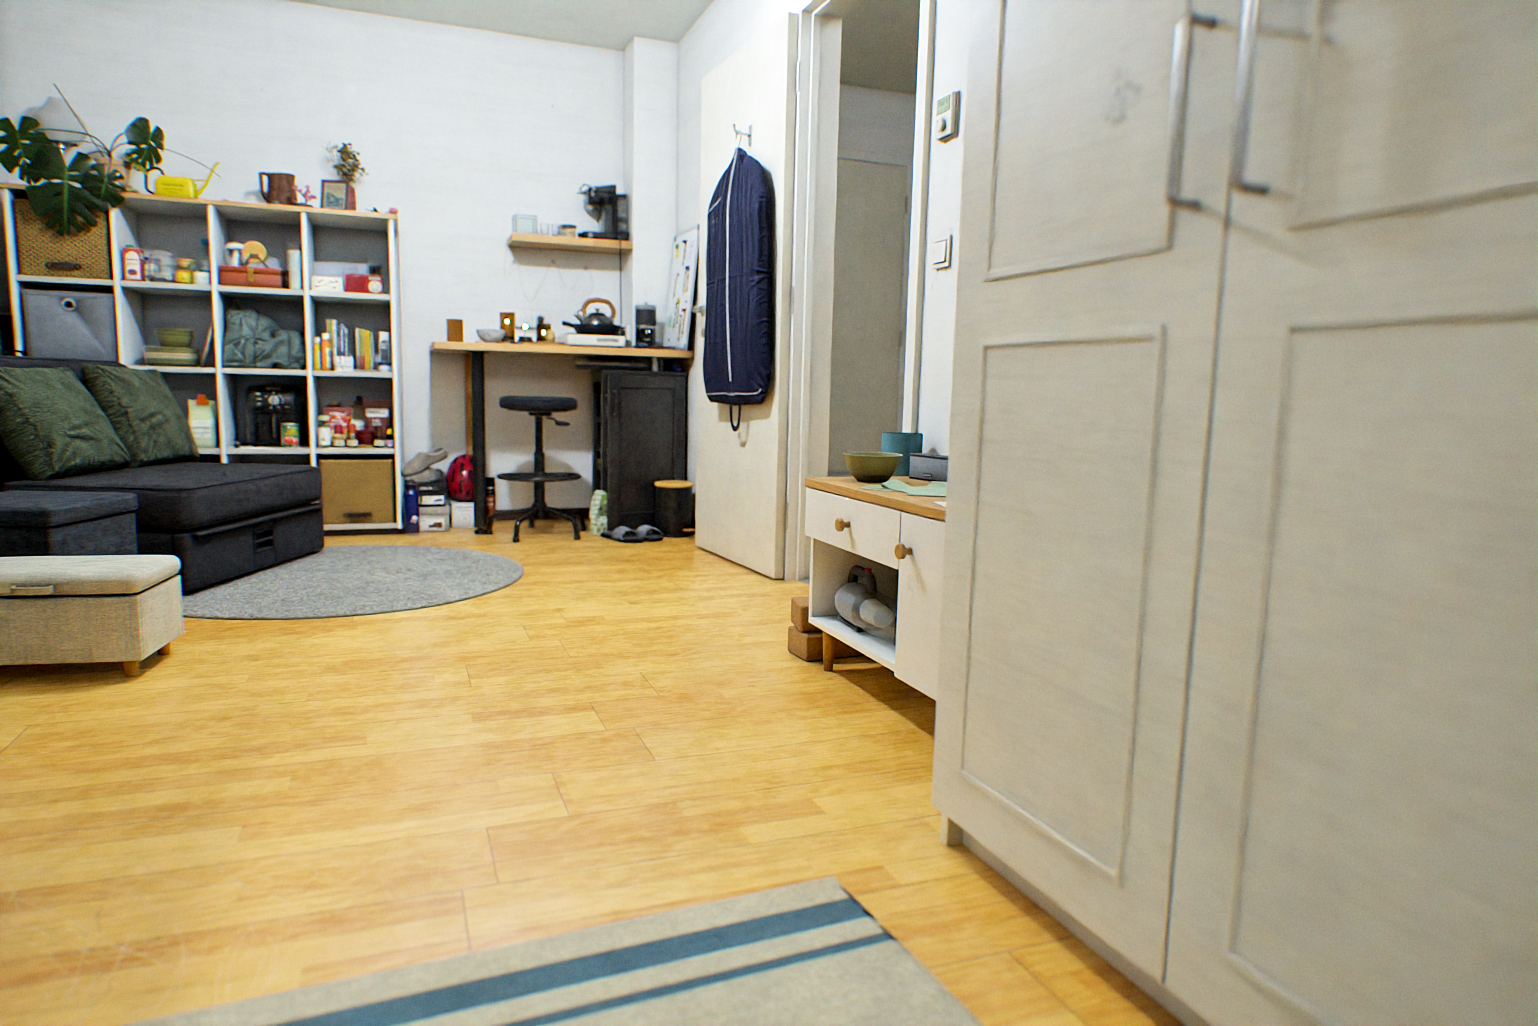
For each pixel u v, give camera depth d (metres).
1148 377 1.067
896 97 5.586
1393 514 0.809
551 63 4.886
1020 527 1.294
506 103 4.835
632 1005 1.115
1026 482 1.279
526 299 4.995
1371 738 0.833
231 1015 1.081
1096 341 1.145
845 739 1.998
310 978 1.159
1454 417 0.760
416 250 4.776
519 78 4.841
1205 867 1.010
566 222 5.016
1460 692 0.762
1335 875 0.869
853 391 5.715
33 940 1.224
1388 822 0.820
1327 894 0.877
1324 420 0.867
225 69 4.388
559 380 5.110
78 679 2.276
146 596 2.305
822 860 1.480
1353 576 0.844
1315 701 0.883
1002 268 1.317
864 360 5.714
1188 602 1.022
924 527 1.902
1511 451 0.722
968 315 1.398
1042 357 1.241
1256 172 0.928
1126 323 1.097
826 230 3.521
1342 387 0.849
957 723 1.455
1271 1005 0.937
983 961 1.226
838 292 5.596
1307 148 0.875
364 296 4.348
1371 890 0.836
